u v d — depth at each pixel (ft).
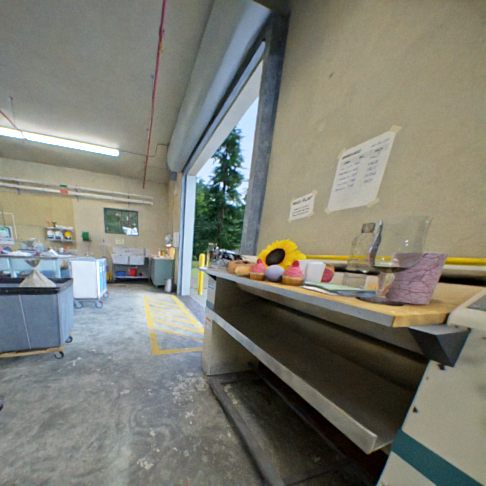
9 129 12.198
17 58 7.668
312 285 1.692
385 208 2.753
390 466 1.368
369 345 2.370
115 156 15.180
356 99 3.091
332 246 3.504
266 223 5.261
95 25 6.391
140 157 15.117
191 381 4.948
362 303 1.234
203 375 5.224
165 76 8.089
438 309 1.181
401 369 1.960
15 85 8.969
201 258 15.227
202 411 4.014
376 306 1.167
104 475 2.775
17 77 8.536
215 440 3.397
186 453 3.147
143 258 19.880
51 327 5.139
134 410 3.943
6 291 4.513
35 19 6.317
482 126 1.977
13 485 2.601
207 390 4.649
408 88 2.504
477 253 2.017
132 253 21.214
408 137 2.511
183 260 14.633
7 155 16.034
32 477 2.703
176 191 15.715
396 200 2.636
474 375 1.021
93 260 9.796
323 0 3.599
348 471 3.011
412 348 1.654
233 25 4.703
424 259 1.204
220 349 4.856
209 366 4.902
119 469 2.862
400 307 1.177
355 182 3.119
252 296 4.700
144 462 2.977
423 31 2.368
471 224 2.050
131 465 2.925
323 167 3.648
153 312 10.516
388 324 1.011
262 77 4.829
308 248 3.992
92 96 9.361
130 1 5.729
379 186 2.814
